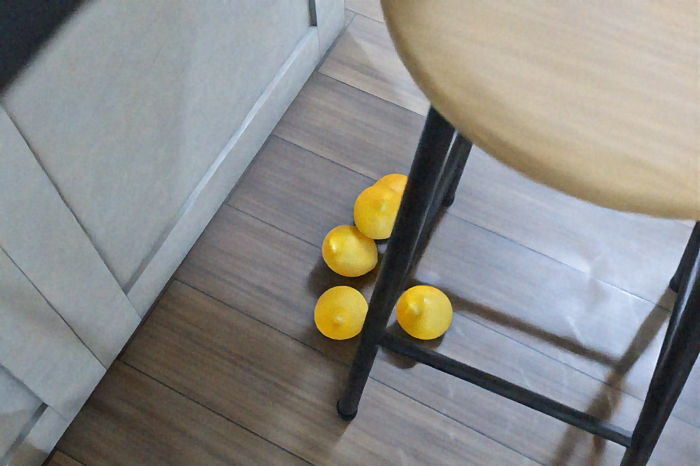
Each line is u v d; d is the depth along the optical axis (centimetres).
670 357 65.6
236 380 107.0
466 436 102.9
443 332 104.7
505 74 46.0
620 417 103.4
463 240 114.9
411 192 62.9
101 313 100.2
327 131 123.5
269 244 115.5
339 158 121.4
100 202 91.7
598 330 108.5
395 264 71.5
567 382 105.6
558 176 44.0
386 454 102.2
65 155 82.5
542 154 44.1
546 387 105.4
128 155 92.8
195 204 110.8
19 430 96.3
